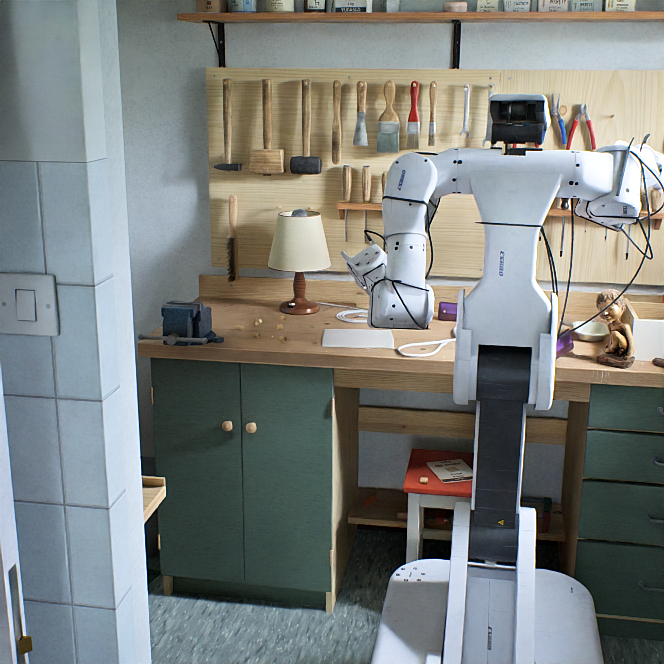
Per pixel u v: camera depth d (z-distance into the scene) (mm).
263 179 3147
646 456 2584
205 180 3207
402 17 2754
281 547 2859
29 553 1288
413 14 2746
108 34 1164
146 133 3198
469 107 2969
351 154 3073
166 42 3102
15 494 1266
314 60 3036
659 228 2964
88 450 1228
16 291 1175
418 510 2780
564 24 2877
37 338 1196
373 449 3370
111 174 1196
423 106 2993
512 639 2158
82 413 1215
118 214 1225
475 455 2157
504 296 2048
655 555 2658
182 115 3160
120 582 1301
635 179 2013
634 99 2879
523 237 2021
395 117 2978
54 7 1077
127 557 1322
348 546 3217
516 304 2046
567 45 2892
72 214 1142
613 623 2792
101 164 1163
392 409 3267
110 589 1281
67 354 1195
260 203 3171
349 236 3149
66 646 1320
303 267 2975
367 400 3323
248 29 3045
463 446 3307
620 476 2613
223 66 3085
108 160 1184
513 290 2042
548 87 2912
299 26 3015
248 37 3052
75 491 1248
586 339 2768
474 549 2219
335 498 2858
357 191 3103
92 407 1210
